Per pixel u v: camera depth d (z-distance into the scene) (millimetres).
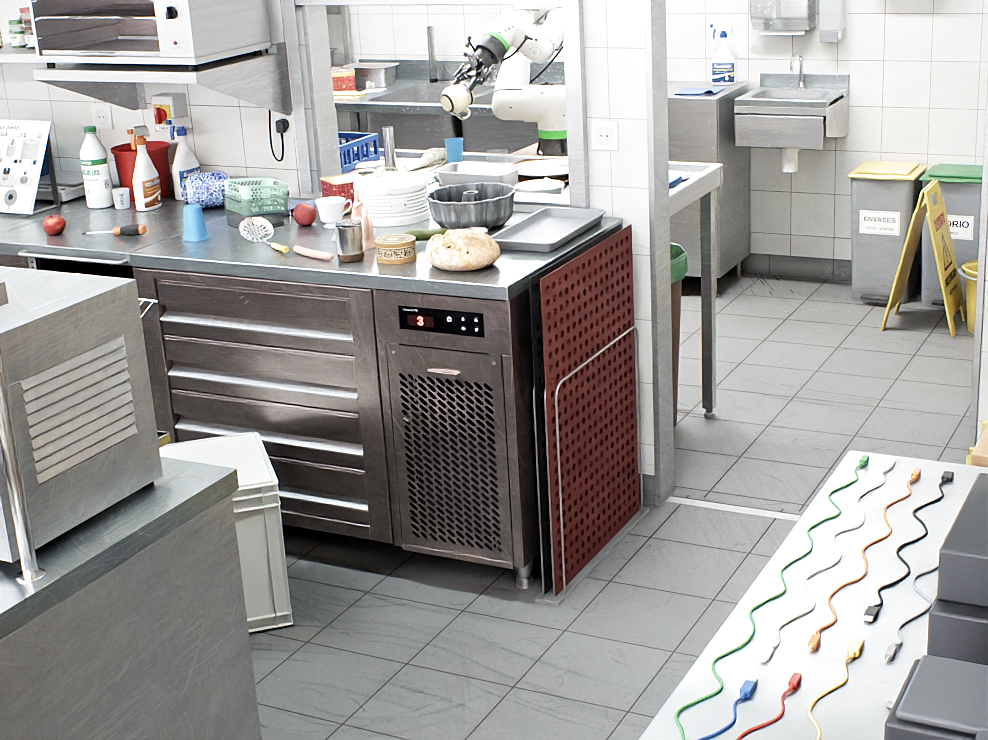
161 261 4248
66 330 2425
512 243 4086
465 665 3795
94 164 4829
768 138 6434
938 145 6497
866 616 2097
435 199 4428
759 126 6435
